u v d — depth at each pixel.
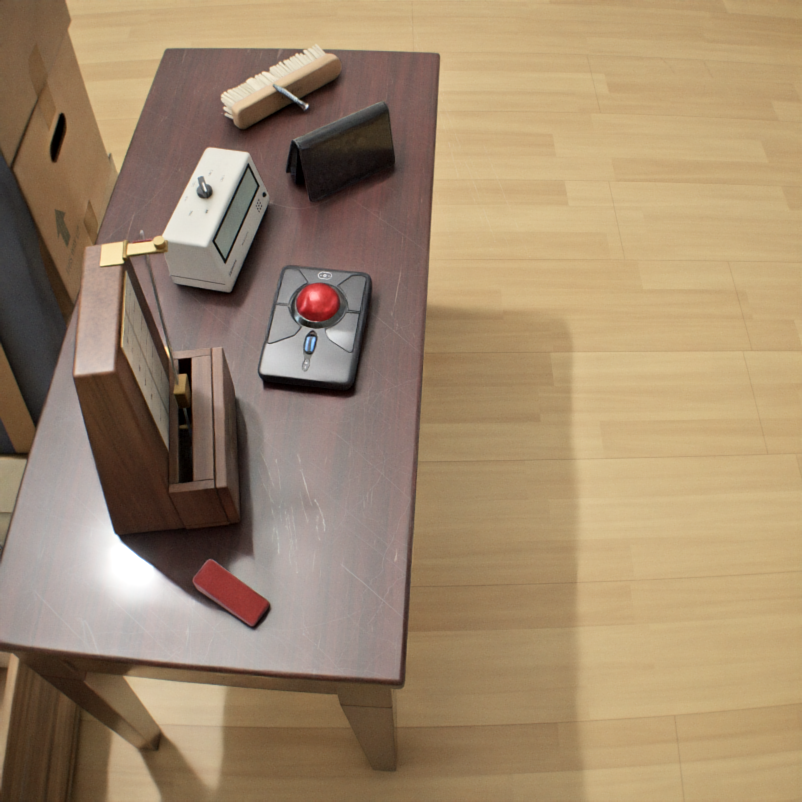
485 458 1.338
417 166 0.976
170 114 1.023
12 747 0.892
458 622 1.201
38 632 0.689
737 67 1.863
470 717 1.130
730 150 1.713
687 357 1.440
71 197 1.268
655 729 1.119
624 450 1.347
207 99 1.038
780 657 1.169
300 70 1.017
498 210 1.611
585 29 1.919
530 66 1.840
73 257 1.279
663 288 1.518
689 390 1.406
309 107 1.029
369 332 0.854
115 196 0.951
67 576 0.716
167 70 1.069
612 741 1.112
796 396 1.401
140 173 0.970
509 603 1.216
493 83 1.807
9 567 0.719
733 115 1.772
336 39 1.885
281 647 0.689
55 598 0.706
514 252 1.557
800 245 1.580
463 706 1.138
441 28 1.910
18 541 0.732
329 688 0.759
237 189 0.866
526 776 1.088
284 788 1.077
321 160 0.915
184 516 0.716
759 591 1.222
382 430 0.796
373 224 0.928
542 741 1.113
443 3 1.963
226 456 0.700
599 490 1.310
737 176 1.673
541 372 1.422
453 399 1.393
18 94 1.053
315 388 0.819
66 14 1.190
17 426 1.266
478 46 1.875
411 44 1.876
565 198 1.630
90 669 0.773
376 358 0.838
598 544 1.264
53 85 1.181
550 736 1.116
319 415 0.804
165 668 0.682
